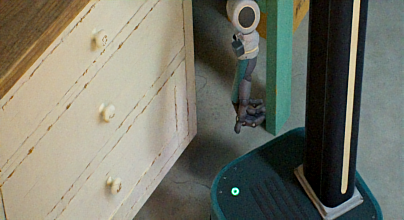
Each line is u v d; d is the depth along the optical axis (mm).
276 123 3314
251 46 2610
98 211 2864
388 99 3438
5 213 2483
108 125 2762
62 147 2605
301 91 3454
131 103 2829
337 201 2829
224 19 3644
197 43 3576
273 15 3083
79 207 2761
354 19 2498
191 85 3096
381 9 3679
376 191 3221
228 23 3633
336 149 2718
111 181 2844
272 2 3059
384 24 3637
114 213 2934
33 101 2442
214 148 3313
